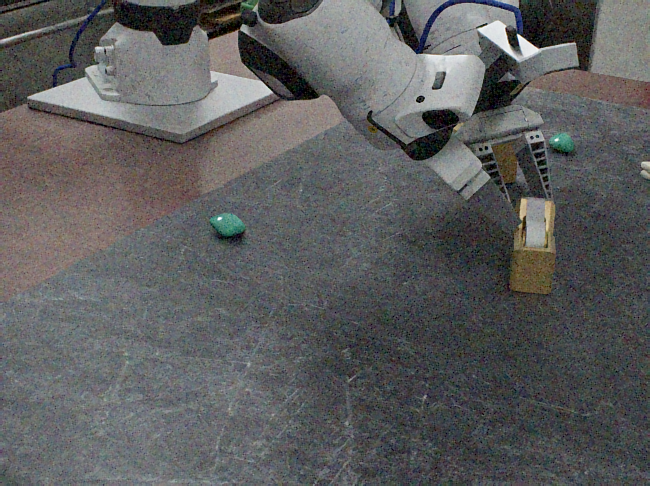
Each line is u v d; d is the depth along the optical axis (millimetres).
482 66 1031
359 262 1227
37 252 1223
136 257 1216
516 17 1156
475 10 1258
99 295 1132
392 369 1024
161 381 990
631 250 1284
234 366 1018
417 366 1031
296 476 872
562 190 1446
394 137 1040
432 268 1220
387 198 1398
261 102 1714
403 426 941
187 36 1646
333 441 917
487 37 1094
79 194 1376
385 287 1174
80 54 2936
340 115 1698
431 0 1258
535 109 1756
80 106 1637
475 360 1045
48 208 1333
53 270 1185
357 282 1182
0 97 2706
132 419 934
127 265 1197
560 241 1299
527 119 1259
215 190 1399
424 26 1272
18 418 929
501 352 1060
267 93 1732
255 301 1134
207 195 1383
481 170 1083
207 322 1090
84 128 1598
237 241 1264
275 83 1070
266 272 1195
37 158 1482
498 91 1222
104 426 923
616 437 939
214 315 1104
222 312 1110
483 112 1245
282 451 901
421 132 1037
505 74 1146
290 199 1382
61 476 860
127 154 1509
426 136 1069
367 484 867
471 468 891
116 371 1002
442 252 1259
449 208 1376
